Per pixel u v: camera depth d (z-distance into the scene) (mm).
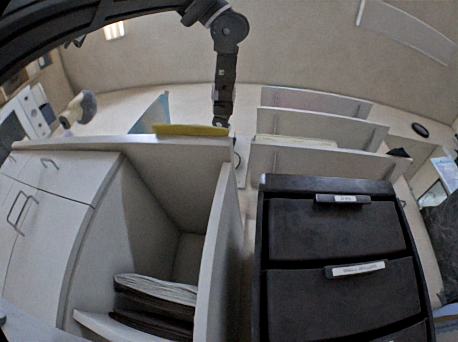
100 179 266
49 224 165
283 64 1559
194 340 158
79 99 596
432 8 926
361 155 742
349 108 1172
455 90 1568
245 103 1417
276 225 315
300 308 226
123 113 1203
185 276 565
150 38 1182
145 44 1214
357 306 231
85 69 1167
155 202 479
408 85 1641
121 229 312
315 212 341
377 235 322
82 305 141
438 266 675
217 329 225
